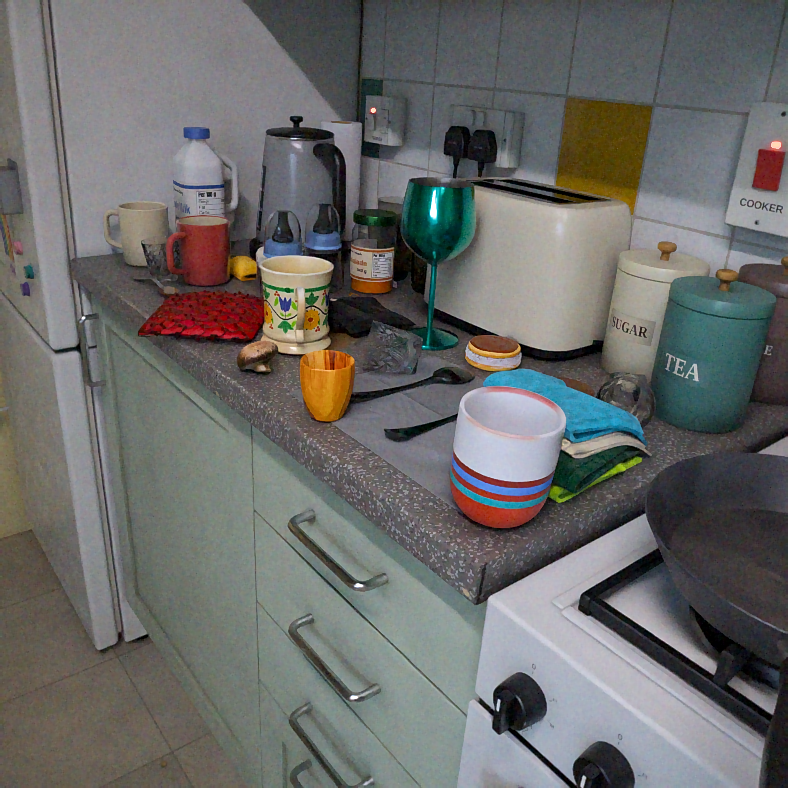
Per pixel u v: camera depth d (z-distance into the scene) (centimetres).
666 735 43.5
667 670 48.2
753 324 71.1
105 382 131.9
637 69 98.5
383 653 72.5
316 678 86.6
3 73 115.3
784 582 50.0
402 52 134.6
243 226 142.4
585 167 108.6
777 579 50.3
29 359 146.1
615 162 104.4
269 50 132.7
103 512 147.2
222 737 122.5
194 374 89.5
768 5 83.5
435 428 73.1
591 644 50.2
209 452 100.4
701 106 92.6
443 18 124.6
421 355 91.5
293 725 86.6
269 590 92.1
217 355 87.7
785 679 35.8
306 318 87.4
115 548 150.6
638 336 85.1
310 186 122.9
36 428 156.1
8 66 111.8
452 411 77.0
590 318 91.7
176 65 123.6
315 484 76.2
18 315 147.9
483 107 121.8
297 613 86.8
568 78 107.6
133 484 134.7
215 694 122.8
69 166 119.0
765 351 81.8
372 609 72.3
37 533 187.9
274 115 138.0
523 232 88.5
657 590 55.9
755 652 43.5
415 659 67.9
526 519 56.6
